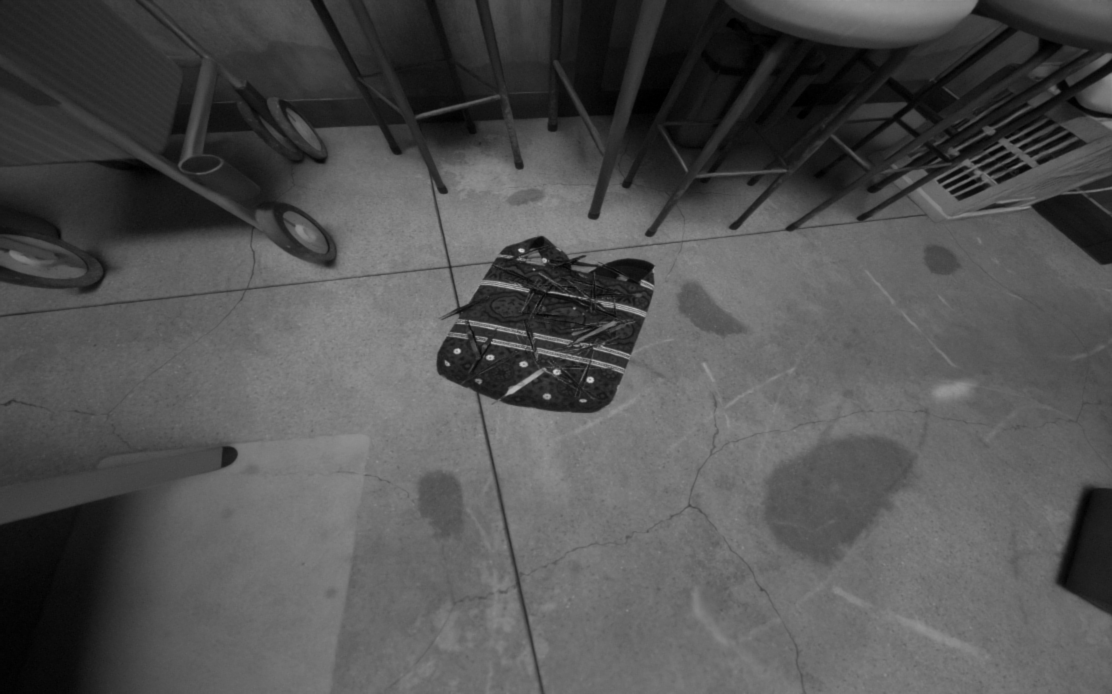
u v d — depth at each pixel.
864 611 0.389
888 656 0.373
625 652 0.357
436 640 0.349
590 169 0.687
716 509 0.425
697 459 0.450
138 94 0.340
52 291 0.483
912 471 0.466
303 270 0.530
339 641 0.343
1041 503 0.460
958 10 0.259
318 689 0.327
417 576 0.371
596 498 0.420
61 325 0.463
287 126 0.537
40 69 0.265
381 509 0.397
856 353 0.543
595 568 0.387
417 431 0.438
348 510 0.394
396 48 0.554
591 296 0.494
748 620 0.377
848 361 0.535
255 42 0.512
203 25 0.480
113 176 0.583
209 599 0.349
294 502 0.393
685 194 0.676
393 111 0.667
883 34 0.262
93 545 0.361
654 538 0.405
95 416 0.416
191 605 0.346
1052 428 0.511
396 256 0.556
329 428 0.431
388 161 0.652
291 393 0.447
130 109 0.327
